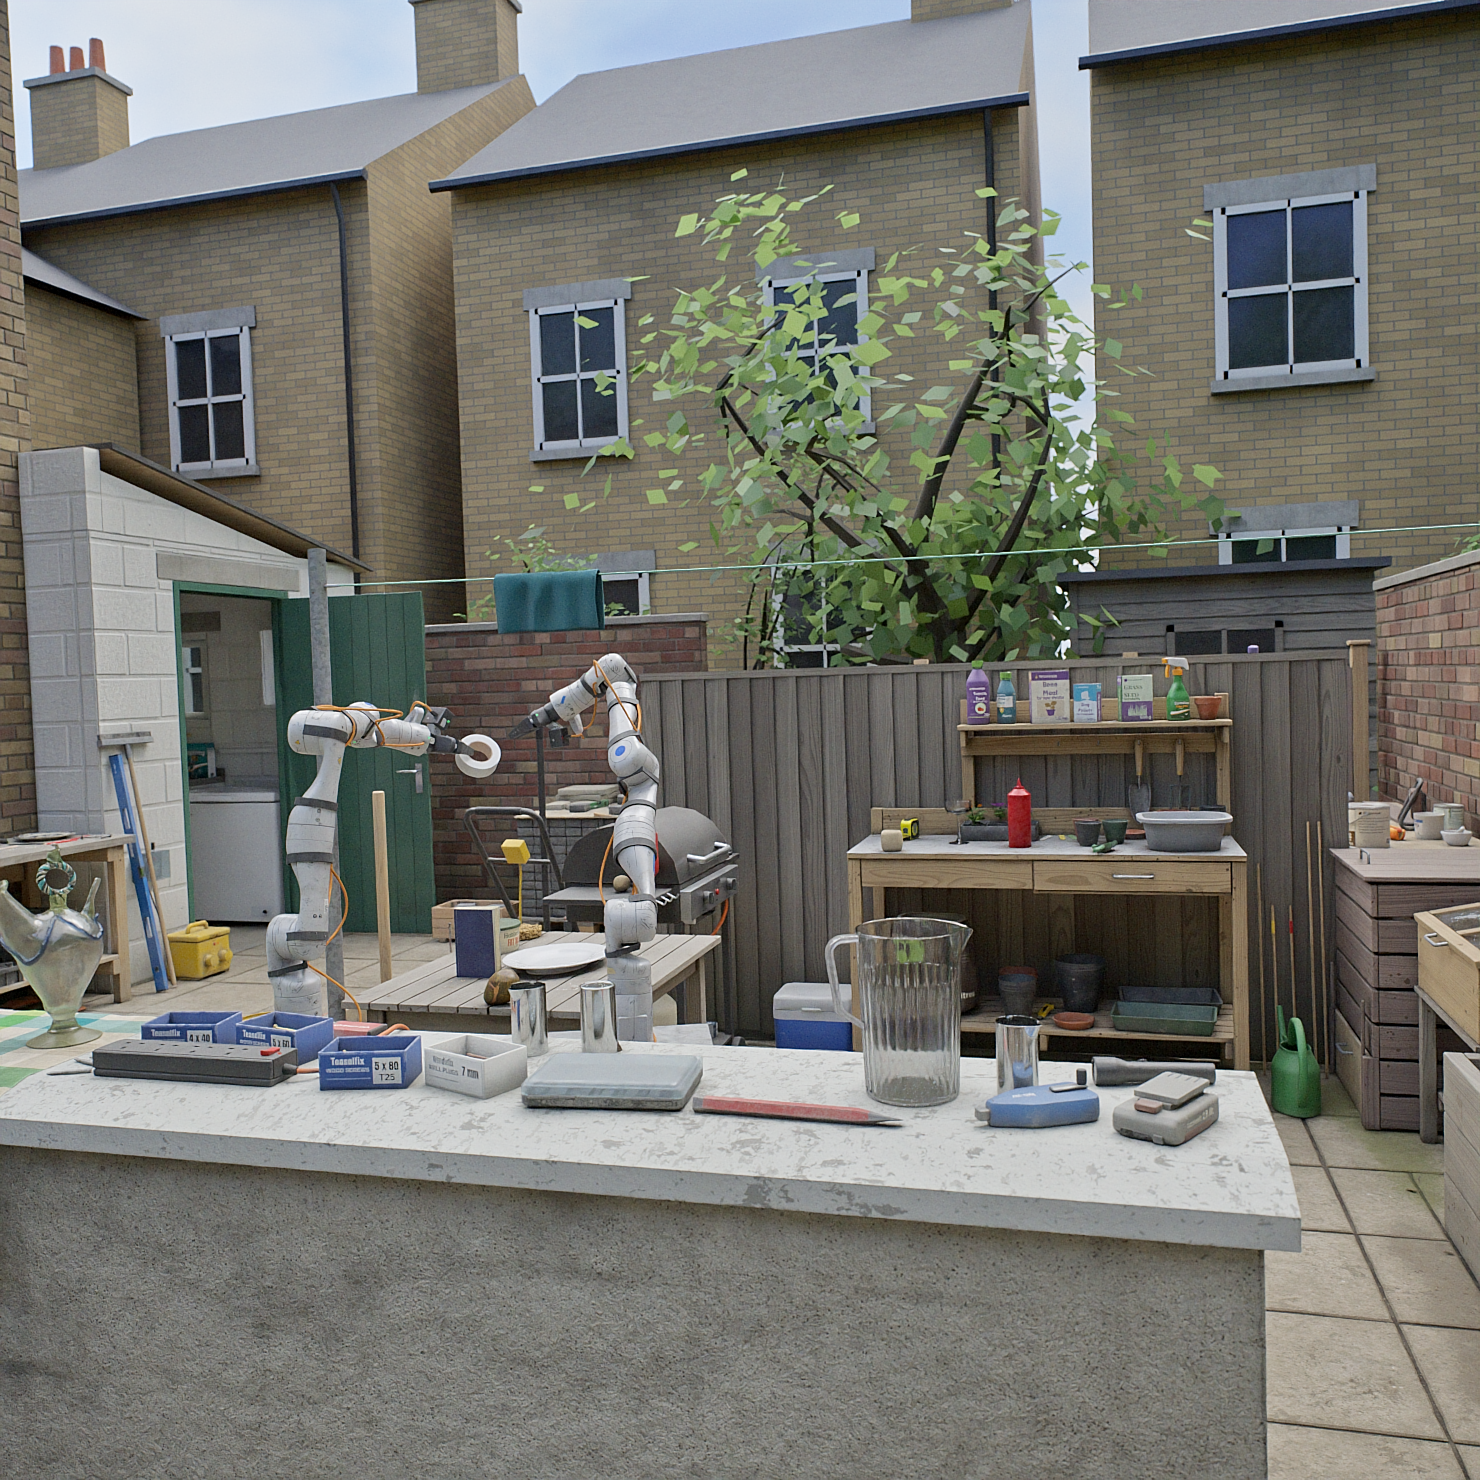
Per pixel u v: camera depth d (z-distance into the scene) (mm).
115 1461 1691
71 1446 1709
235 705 8731
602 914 4276
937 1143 1420
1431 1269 3079
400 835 7651
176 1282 1654
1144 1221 1291
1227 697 4583
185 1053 1729
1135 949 4777
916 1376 1395
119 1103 1678
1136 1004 4472
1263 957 4652
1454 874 3937
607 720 8117
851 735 5027
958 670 4897
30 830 6429
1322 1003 4614
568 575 2907
